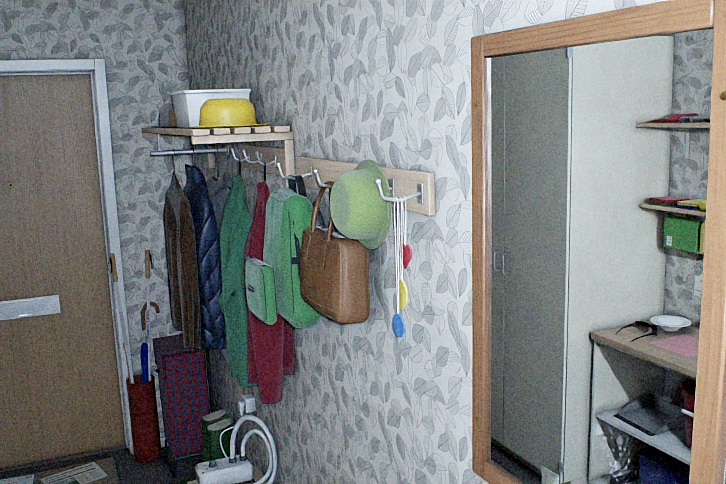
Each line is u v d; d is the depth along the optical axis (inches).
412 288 64.09
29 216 141.35
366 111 69.20
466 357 56.73
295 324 80.89
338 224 62.95
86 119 143.14
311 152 84.30
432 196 58.54
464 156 54.06
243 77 108.17
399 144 63.59
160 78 144.11
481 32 50.34
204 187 116.40
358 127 71.30
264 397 95.98
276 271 81.43
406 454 68.71
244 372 109.18
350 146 73.60
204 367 140.59
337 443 86.26
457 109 54.28
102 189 145.60
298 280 79.07
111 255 138.06
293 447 103.64
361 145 71.08
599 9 39.65
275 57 93.13
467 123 53.21
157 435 149.08
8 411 144.96
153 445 148.24
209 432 130.73
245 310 107.85
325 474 91.62
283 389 105.24
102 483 139.04
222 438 131.09
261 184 95.03
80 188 144.62
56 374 147.94
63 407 149.49
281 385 96.72
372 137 68.56
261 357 95.28
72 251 145.76
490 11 49.09
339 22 72.99
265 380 95.65
